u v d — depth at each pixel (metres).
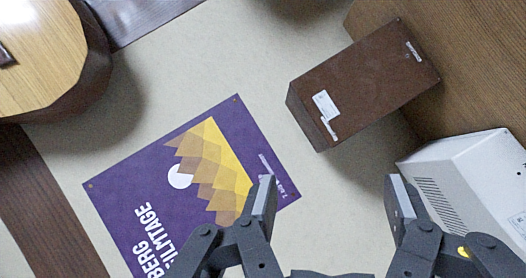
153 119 0.733
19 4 0.617
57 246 0.703
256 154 0.725
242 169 0.722
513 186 0.469
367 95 0.532
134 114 0.734
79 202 0.714
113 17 0.755
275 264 0.114
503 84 0.445
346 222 0.713
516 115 0.458
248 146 0.727
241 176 0.720
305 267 0.703
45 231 0.706
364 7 0.634
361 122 0.527
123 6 0.758
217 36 0.754
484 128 0.523
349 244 0.708
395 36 0.542
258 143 0.728
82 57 0.608
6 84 0.605
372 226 0.713
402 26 0.544
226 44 0.752
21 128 0.728
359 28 0.696
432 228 0.126
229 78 0.744
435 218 0.652
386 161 0.727
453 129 0.595
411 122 0.720
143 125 0.732
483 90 0.479
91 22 0.667
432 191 0.592
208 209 0.712
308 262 0.704
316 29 0.758
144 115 0.734
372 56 0.539
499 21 0.404
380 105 0.530
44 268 0.699
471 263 0.119
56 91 0.603
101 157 0.724
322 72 0.535
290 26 0.758
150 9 0.758
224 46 0.752
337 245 0.708
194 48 0.751
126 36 0.751
